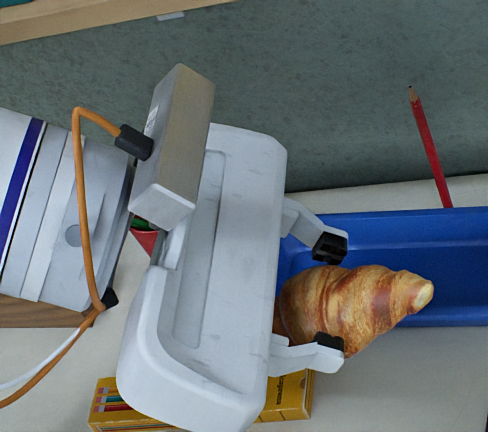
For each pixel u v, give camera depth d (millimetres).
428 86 861
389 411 775
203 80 536
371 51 844
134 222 874
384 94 878
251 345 537
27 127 537
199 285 553
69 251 521
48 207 519
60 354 575
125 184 539
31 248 520
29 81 949
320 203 946
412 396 776
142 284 544
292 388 799
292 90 895
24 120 543
